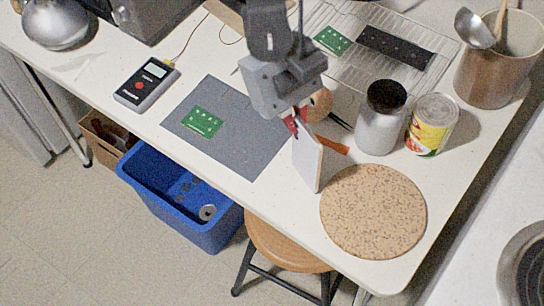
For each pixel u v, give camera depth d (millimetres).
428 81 1079
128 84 1049
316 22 1162
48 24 1052
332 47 1103
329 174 974
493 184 879
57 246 1693
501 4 959
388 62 1085
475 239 738
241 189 960
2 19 1167
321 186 962
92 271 1651
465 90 1026
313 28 1153
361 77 1086
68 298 1611
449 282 709
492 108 1034
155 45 1131
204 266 1656
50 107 1534
